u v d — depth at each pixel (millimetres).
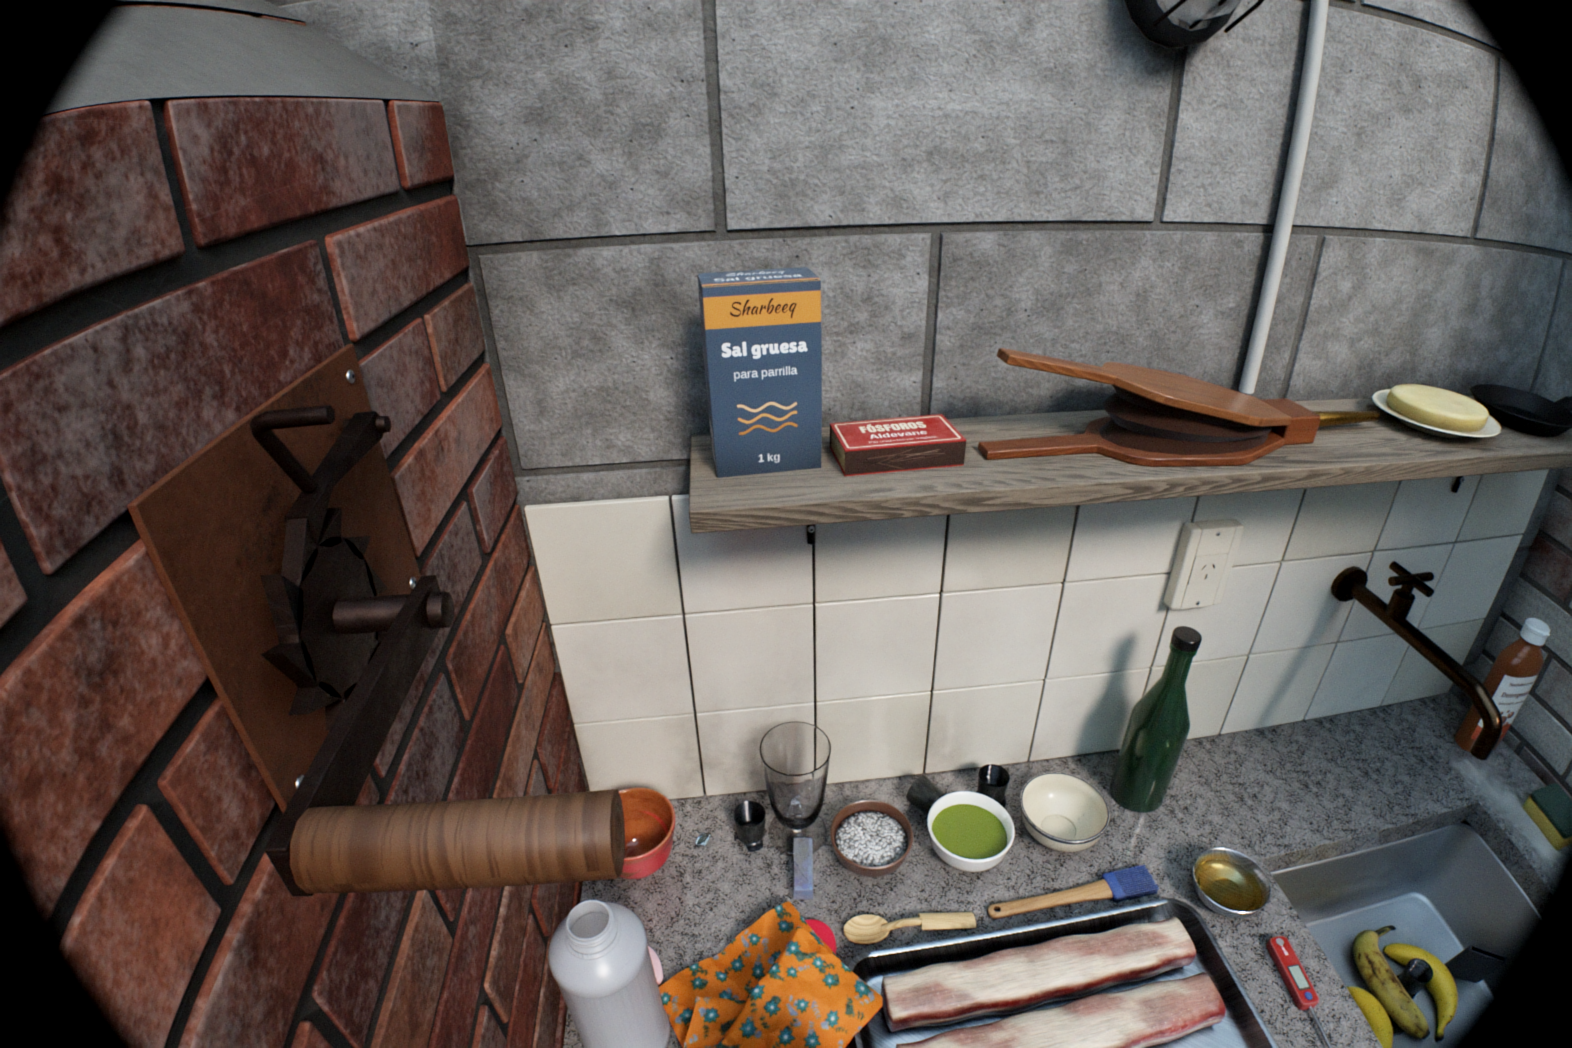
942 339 719
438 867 214
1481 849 874
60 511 204
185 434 270
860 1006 688
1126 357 749
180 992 224
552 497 755
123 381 236
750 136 614
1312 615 951
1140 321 732
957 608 873
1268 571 902
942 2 578
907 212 658
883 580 842
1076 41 601
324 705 319
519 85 575
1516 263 739
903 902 839
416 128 515
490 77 569
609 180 619
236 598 288
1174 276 712
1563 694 899
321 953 330
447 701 526
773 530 794
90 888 195
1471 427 675
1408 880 959
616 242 647
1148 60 612
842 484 631
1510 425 718
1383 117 649
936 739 976
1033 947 739
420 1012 414
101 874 201
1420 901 966
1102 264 699
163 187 252
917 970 726
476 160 599
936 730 968
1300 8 596
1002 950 740
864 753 974
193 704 267
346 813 221
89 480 218
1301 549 892
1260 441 668
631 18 561
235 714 280
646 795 900
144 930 214
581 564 789
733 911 834
